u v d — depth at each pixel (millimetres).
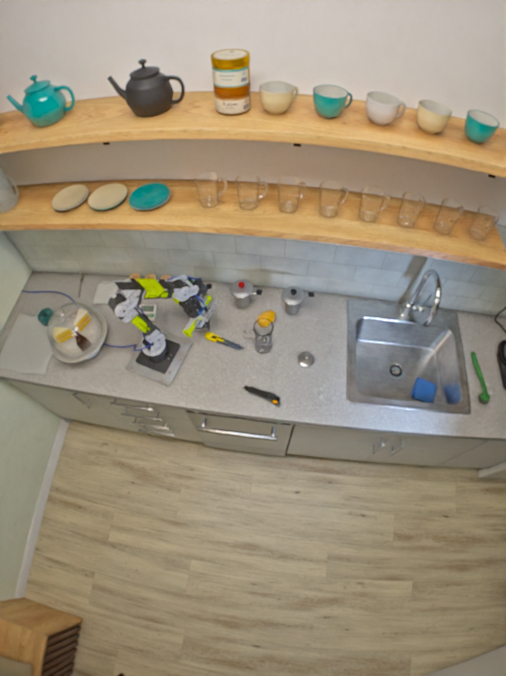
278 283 1604
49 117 807
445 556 1808
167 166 1129
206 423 1622
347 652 1588
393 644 1591
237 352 1475
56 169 1160
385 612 1683
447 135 761
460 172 972
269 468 2115
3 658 1193
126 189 1125
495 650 1482
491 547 1805
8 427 1663
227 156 1074
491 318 1534
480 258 978
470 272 1333
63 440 2201
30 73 827
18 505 1741
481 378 1353
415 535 1883
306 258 1436
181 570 1833
